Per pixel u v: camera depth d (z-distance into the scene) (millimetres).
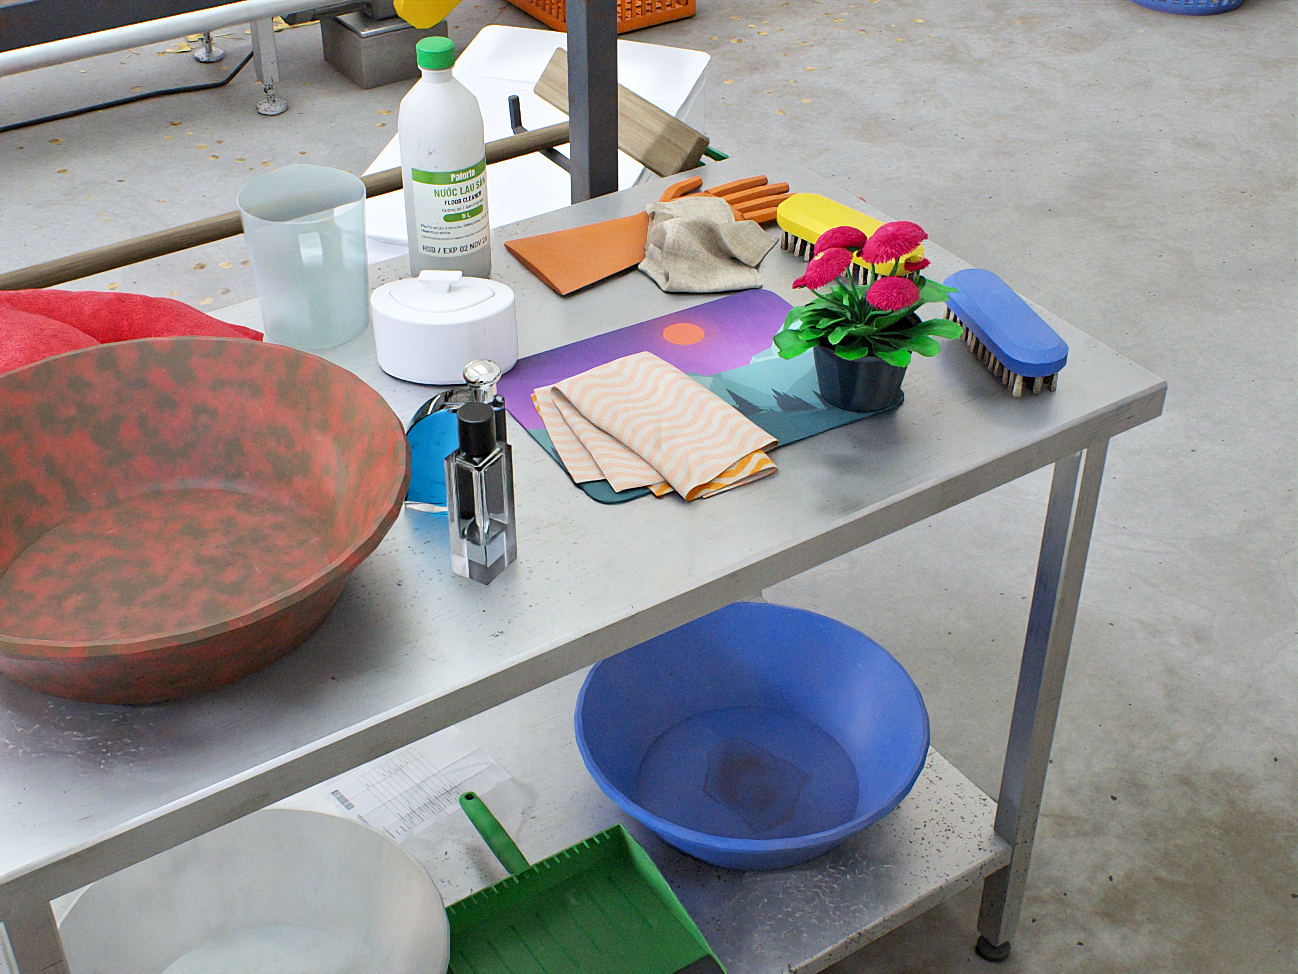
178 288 3345
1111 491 2829
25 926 1191
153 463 1455
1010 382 1583
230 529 1412
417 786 2017
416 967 1747
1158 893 2154
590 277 1734
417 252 1706
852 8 4530
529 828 1966
